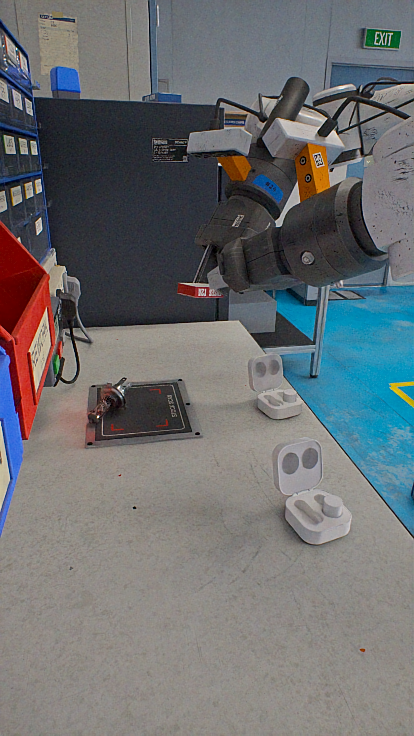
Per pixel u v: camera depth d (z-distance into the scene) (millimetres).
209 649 363
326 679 344
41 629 376
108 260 1016
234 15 3920
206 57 3999
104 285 1035
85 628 378
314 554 453
